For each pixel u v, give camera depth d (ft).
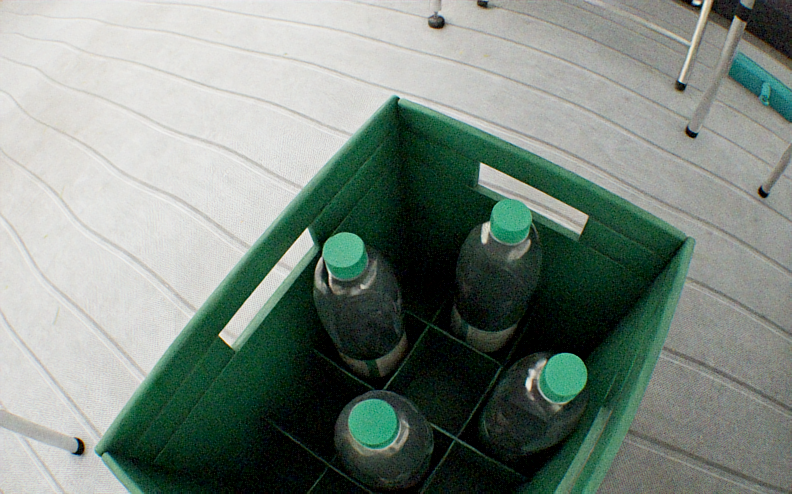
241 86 3.122
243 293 1.190
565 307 1.720
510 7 3.427
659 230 1.127
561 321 1.817
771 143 2.595
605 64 3.021
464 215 1.662
